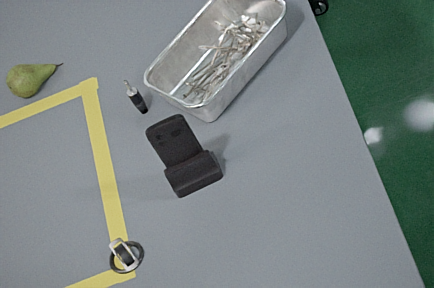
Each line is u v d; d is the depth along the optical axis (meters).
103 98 1.862
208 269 1.578
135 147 1.769
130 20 1.958
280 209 1.598
